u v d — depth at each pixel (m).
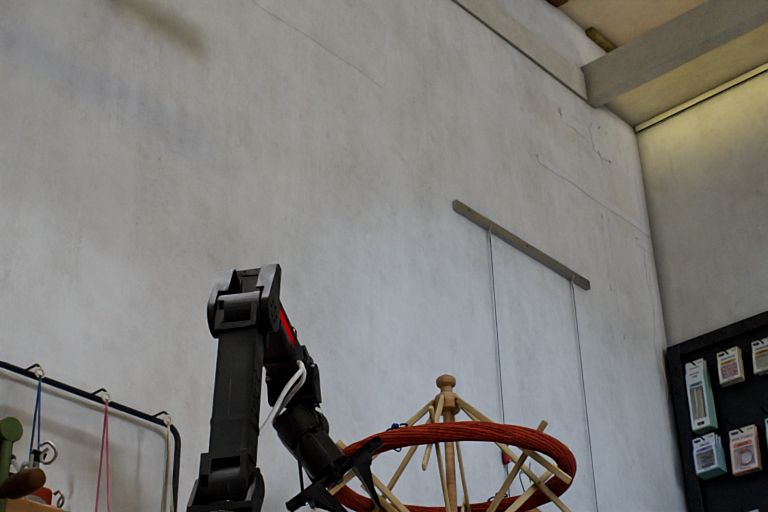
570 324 3.804
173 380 2.563
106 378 2.439
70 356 2.395
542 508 3.351
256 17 3.207
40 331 2.365
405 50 3.677
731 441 3.870
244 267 2.839
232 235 2.848
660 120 4.594
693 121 4.497
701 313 4.180
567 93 4.353
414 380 3.145
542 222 3.903
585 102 4.432
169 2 2.979
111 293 2.525
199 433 2.563
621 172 4.441
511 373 3.475
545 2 4.486
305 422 2.007
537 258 3.785
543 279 3.783
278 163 3.061
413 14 3.784
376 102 3.468
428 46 3.781
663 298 4.300
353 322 3.052
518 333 3.574
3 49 2.548
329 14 3.451
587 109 4.423
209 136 2.912
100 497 2.329
